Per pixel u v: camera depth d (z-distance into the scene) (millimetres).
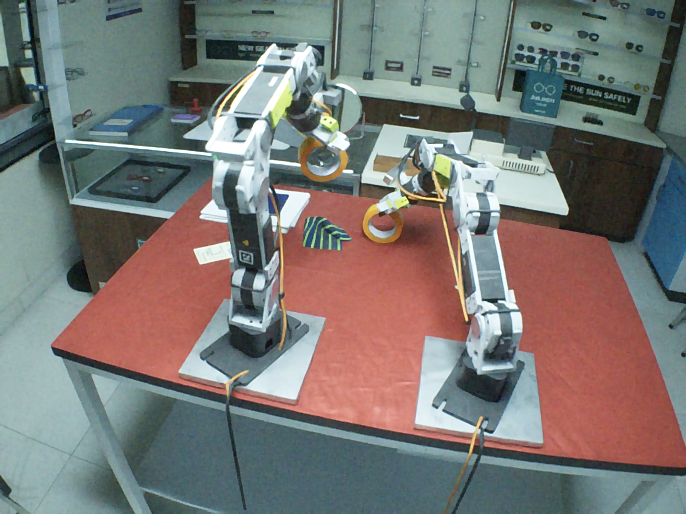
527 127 1700
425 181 1212
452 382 942
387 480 1470
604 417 904
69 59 2324
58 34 1902
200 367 951
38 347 2123
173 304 1132
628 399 943
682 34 2688
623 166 2902
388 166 1686
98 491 1566
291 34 3295
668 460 807
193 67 3473
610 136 2823
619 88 2844
